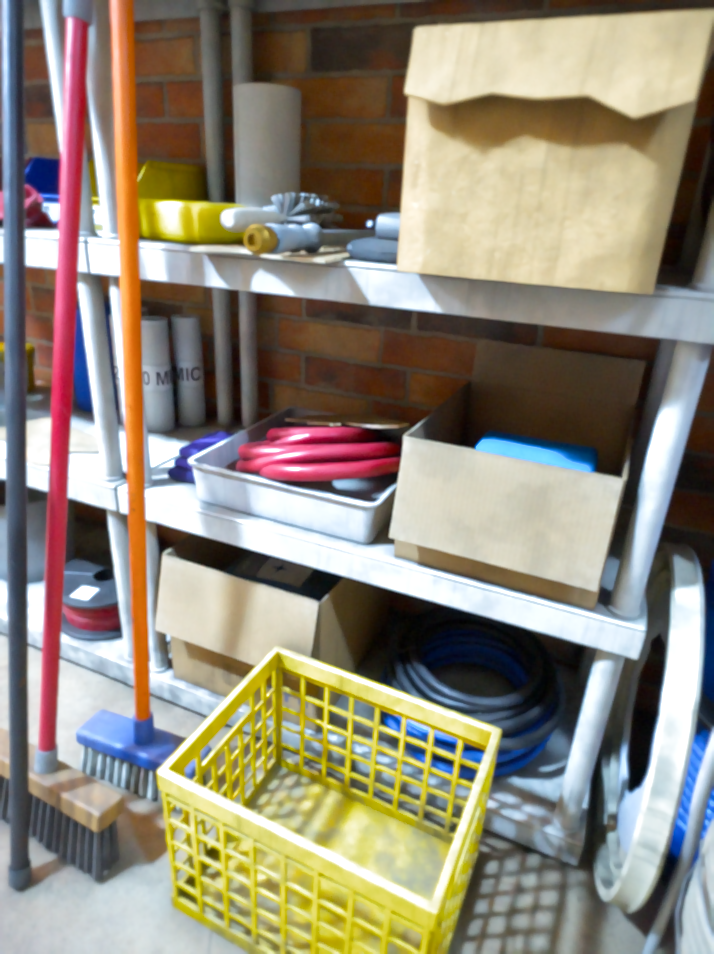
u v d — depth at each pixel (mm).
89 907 946
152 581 1229
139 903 955
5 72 815
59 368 874
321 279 837
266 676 1049
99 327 1057
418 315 1260
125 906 950
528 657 1267
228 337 1406
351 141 1192
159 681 1305
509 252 670
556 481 807
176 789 827
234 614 1132
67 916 933
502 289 747
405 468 888
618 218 617
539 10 1001
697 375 710
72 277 853
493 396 1173
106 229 965
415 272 719
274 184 1119
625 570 827
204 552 1309
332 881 751
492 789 1091
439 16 1060
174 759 853
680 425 735
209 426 1472
